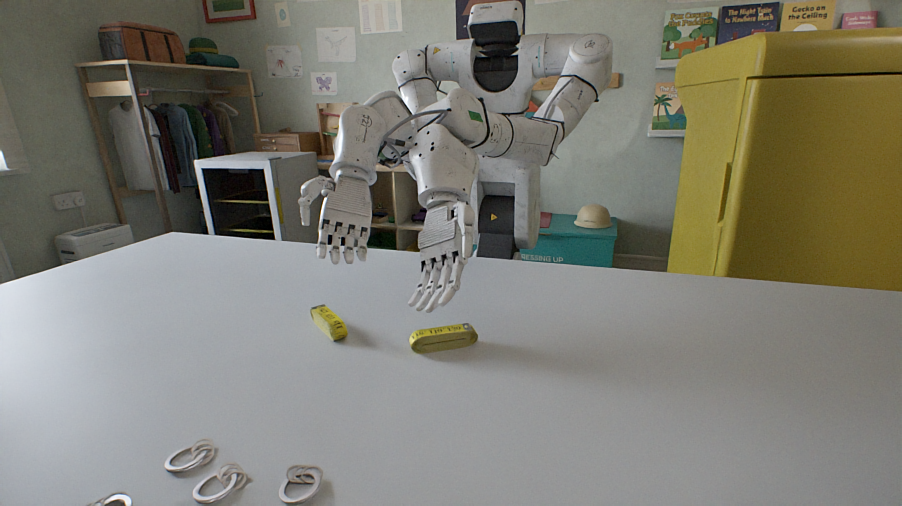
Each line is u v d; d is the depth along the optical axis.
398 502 0.366
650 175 2.564
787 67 1.366
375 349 0.596
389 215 2.954
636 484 0.378
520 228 1.235
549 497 0.367
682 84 1.928
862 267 1.530
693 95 1.854
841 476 0.381
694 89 1.846
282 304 0.740
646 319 0.660
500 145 0.807
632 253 2.736
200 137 2.868
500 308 0.707
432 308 0.568
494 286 0.792
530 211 1.213
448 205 0.643
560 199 2.776
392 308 0.716
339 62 2.971
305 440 0.436
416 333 0.586
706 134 1.737
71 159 2.531
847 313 0.664
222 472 0.395
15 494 0.382
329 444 0.431
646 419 0.454
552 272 0.850
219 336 0.640
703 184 1.759
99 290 0.816
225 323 0.679
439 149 0.645
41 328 0.677
